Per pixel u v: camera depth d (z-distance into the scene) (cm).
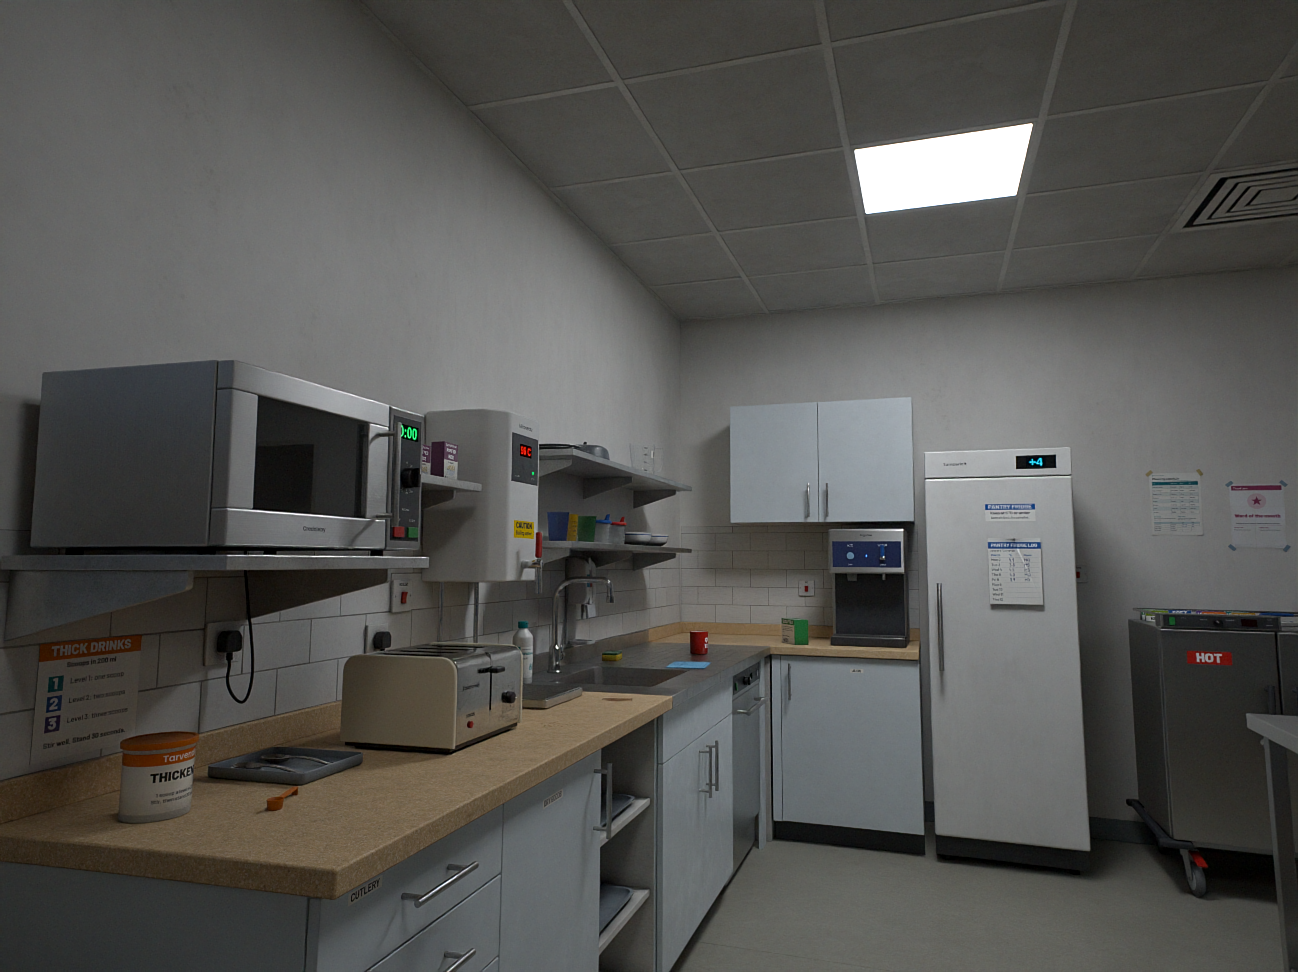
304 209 201.1
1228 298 420.8
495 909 156.8
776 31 231.6
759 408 451.0
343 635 209.6
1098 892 350.0
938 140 289.8
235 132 182.2
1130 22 229.8
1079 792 362.4
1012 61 246.0
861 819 392.6
